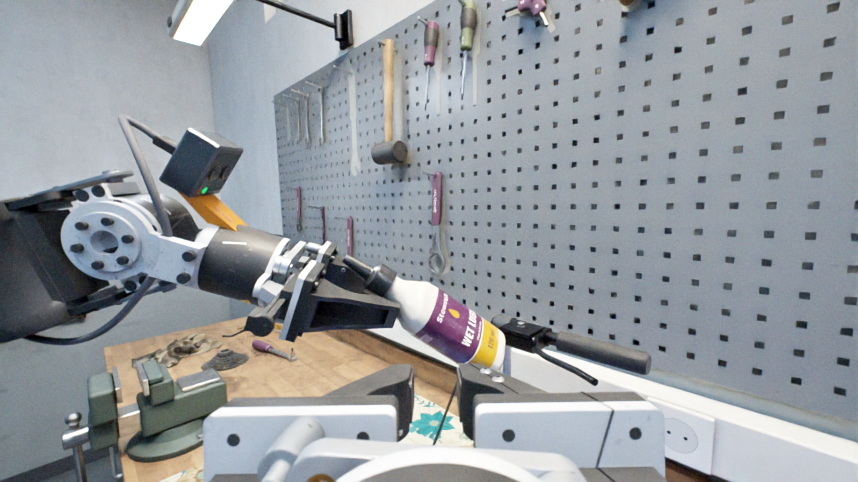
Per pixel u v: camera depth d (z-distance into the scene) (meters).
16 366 1.748
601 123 0.601
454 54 0.812
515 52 0.703
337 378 1.011
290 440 0.070
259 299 0.259
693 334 0.550
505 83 0.725
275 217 1.696
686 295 0.538
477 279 0.825
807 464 0.434
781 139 0.451
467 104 0.799
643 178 0.564
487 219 0.789
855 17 0.400
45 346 1.813
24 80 1.707
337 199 1.241
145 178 0.222
